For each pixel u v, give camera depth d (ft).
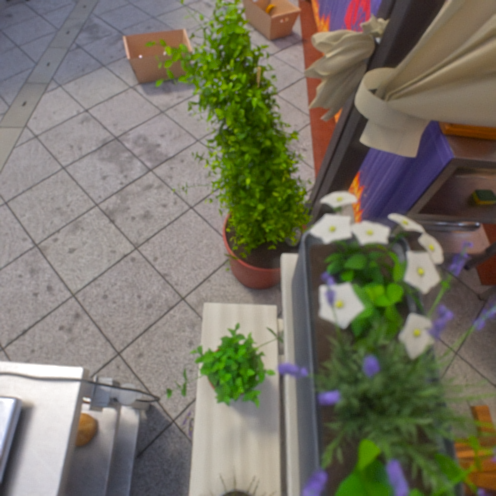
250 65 2.830
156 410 4.624
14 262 5.577
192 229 6.184
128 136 7.275
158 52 8.499
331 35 3.257
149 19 9.961
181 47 2.496
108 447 2.997
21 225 5.993
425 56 2.189
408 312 1.591
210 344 2.930
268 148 3.293
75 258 5.709
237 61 2.754
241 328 3.023
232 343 2.318
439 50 2.066
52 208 6.190
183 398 4.736
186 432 4.514
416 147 2.685
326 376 1.415
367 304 1.341
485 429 4.654
